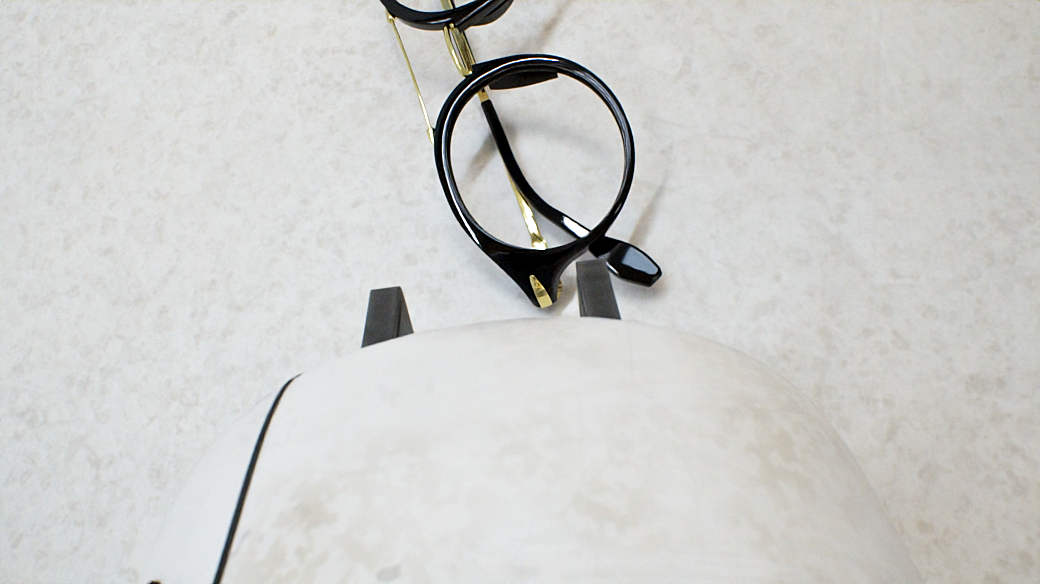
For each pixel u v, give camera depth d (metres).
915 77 0.191
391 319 0.096
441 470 0.055
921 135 0.186
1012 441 0.162
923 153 0.184
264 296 0.197
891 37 0.195
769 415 0.064
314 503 0.056
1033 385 0.165
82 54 0.230
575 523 0.051
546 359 0.064
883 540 0.059
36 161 0.220
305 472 0.059
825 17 0.200
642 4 0.209
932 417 0.165
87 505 0.185
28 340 0.202
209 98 0.219
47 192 0.216
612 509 0.052
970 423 0.164
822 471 0.061
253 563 0.054
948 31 0.194
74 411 0.194
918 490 0.161
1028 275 0.172
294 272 0.198
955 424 0.164
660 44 0.204
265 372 0.190
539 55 0.181
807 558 0.052
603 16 0.209
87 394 0.195
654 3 0.208
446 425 0.059
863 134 0.188
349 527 0.053
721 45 0.201
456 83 0.209
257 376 0.190
